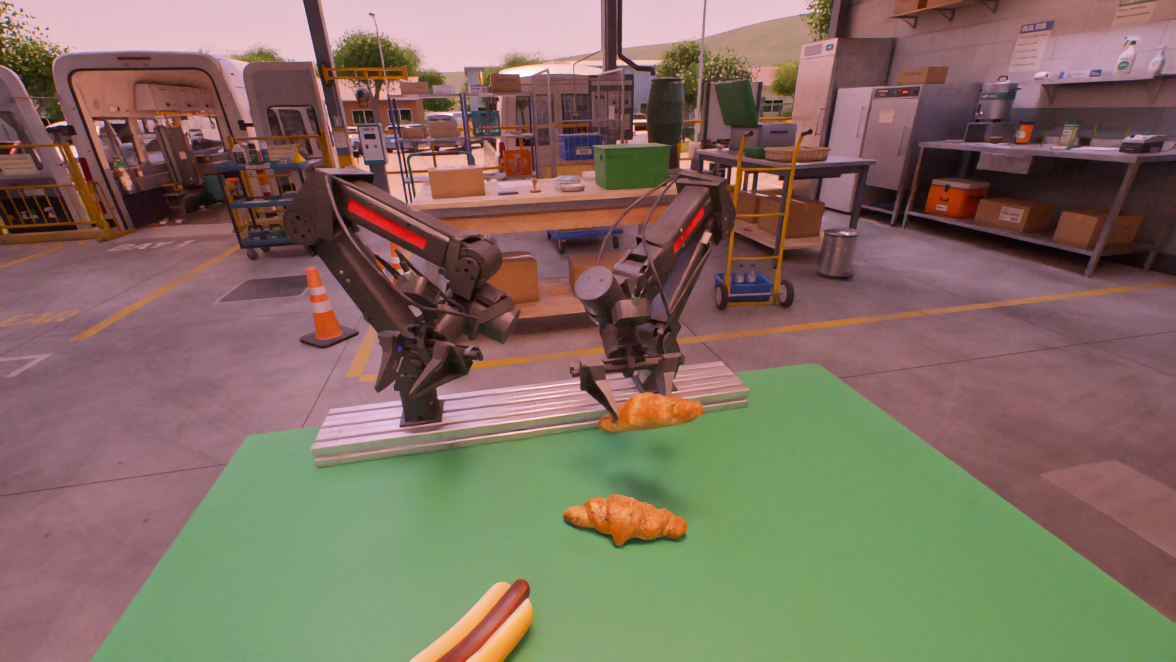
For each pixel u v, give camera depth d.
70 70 5.650
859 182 4.126
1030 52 4.658
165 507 1.813
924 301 3.492
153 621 0.569
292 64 5.931
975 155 5.279
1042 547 0.632
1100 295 3.514
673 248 0.813
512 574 0.615
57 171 5.881
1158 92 3.828
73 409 2.451
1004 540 0.644
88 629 1.383
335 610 0.576
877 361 2.700
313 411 2.380
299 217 0.714
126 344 3.153
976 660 0.507
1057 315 3.210
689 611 0.564
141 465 2.038
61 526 1.740
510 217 2.654
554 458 0.818
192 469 2.006
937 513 0.689
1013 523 0.669
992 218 4.639
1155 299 3.420
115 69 5.720
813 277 4.035
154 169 7.320
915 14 5.605
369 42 43.701
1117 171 4.126
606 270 0.718
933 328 3.074
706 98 5.257
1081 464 1.903
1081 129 4.337
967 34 5.220
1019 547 0.633
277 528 0.693
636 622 0.553
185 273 4.587
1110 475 1.844
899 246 4.835
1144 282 3.736
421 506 0.725
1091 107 4.250
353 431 0.833
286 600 0.589
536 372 2.681
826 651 0.519
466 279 0.706
